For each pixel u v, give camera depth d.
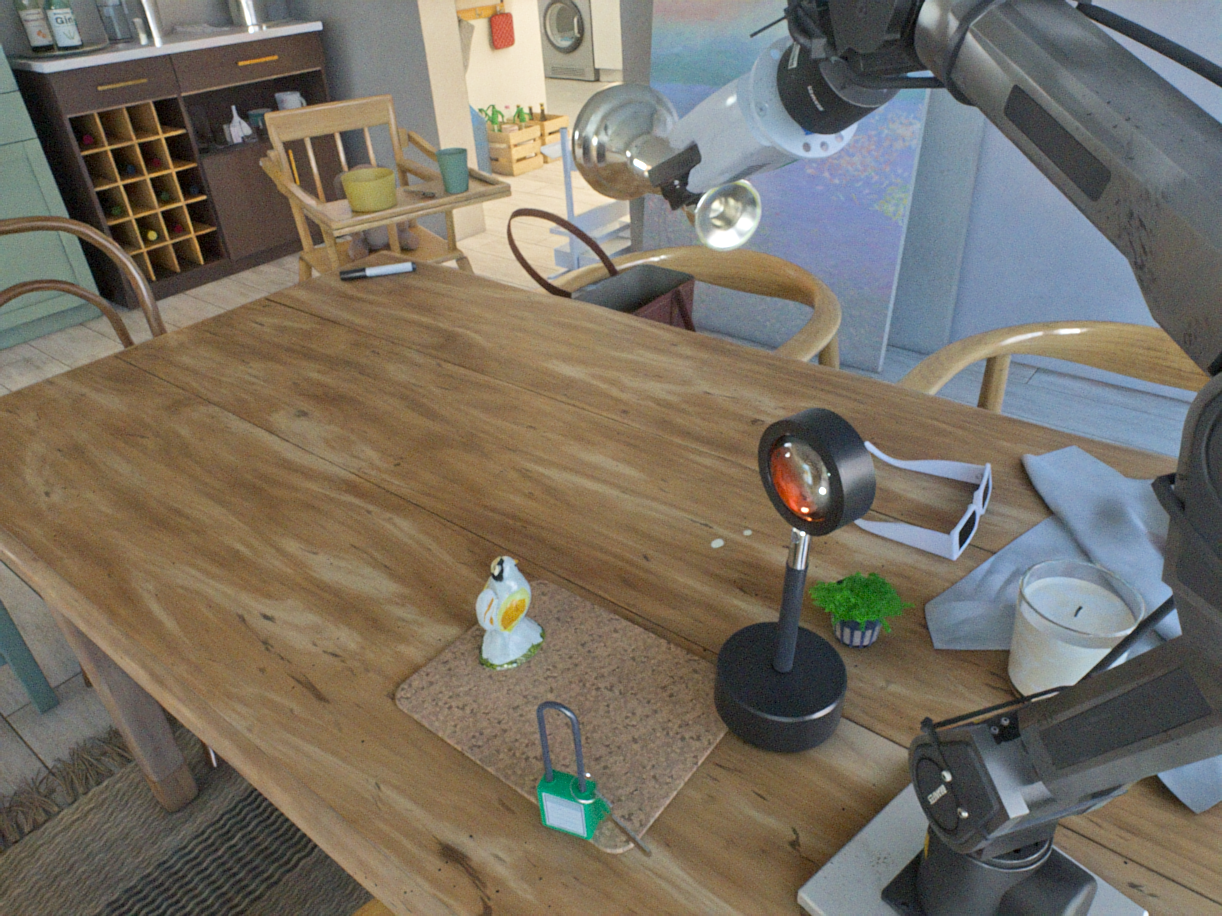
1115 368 1.351
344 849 0.613
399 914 0.586
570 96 7.127
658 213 3.091
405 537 0.909
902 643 0.745
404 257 1.666
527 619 0.770
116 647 0.797
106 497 1.004
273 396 1.198
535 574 0.847
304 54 3.786
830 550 0.855
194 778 1.538
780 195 2.780
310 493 0.989
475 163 4.063
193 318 3.479
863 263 2.682
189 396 1.211
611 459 1.017
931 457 0.984
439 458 1.039
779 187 2.773
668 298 1.601
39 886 1.420
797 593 0.620
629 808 0.618
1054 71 0.322
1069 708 0.377
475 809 0.629
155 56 3.322
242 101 4.049
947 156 2.548
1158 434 2.391
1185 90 2.187
